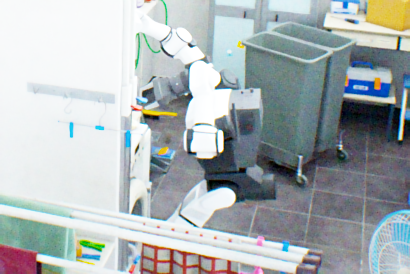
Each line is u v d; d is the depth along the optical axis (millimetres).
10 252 1954
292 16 5700
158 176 5321
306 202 5043
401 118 5735
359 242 4652
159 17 6474
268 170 5407
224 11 5836
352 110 6227
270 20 5755
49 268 2375
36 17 2973
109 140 3040
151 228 2255
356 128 5993
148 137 4801
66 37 2962
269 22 5770
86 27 2926
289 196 5107
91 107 3020
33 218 2098
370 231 4756
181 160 5522
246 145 3401
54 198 3194
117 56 2924
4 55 3063
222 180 3551
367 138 5848
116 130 2983
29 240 2383
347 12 5859
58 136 3101
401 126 5731
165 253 2362
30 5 2966
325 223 4829
